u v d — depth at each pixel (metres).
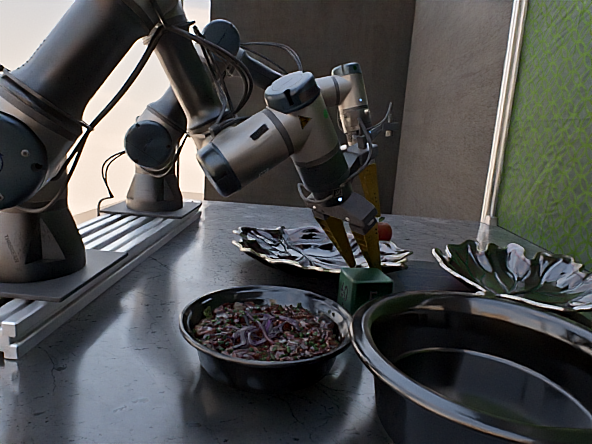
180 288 0.637
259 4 4.562
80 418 0.345
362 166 0.550
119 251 0.660
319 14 4.527
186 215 0.947
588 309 0.542
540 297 0.685
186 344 0.477
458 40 2.643
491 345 0.453
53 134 0.396
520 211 1.181
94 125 0.446
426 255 0.921
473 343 0.459
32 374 0.398
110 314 0.535
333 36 4.556
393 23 4.476
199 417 0.359
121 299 0.582
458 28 2.665
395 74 4.573
